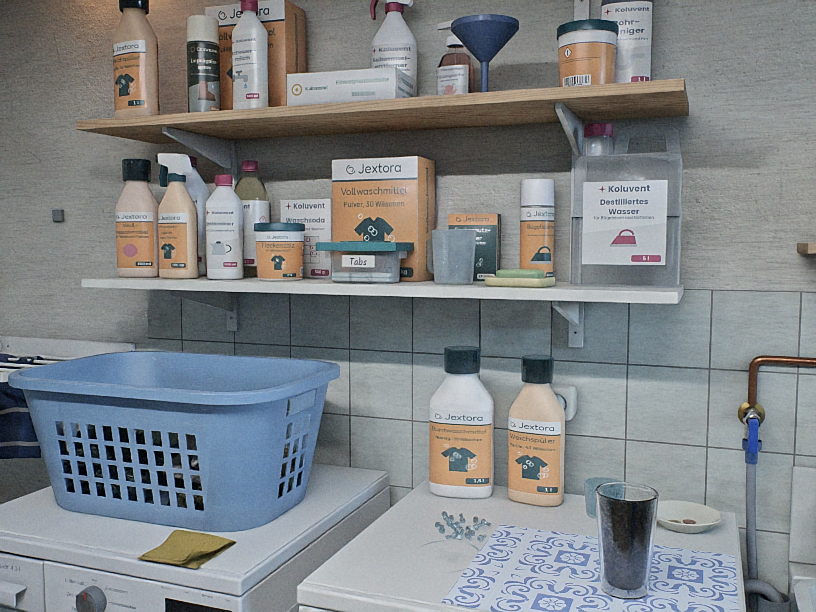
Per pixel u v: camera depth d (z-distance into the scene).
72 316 2.032
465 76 1.502
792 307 1.424
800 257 1.414
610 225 1.370
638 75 1.396
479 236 1.559
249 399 1.242
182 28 1.845
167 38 1.862
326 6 1.709
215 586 1.162
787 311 1.427
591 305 1.553
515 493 1.473
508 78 1.579
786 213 1.417
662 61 1.472
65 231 2.018
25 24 2.014
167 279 1.631
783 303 1.429
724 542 1.282
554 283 1.394
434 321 1.674
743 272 1.450
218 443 1.274
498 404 1.637
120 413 1.326
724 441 1.483
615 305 1.536
